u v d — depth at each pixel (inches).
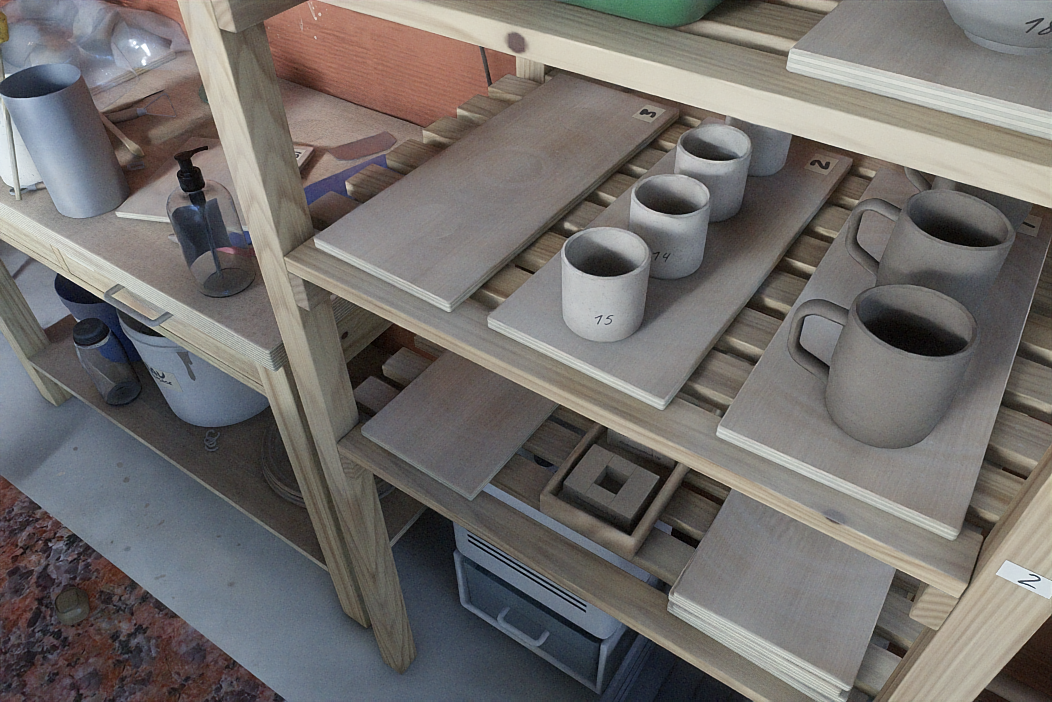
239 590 60.26
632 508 33.39
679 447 23.29
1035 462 22.66
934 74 14.81
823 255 29.56
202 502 66.07
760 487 22.28
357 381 64.45
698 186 27.48
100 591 29.33
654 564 32.91
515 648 56.64
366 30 48.54
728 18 17.96
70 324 72.72
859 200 31.28
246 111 26.20
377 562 45.97
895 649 54.39
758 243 29.37
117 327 65.74
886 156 14.80
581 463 35.12
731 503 32.72
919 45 15.71
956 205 25.26
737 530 31.80
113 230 43.09
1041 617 19.18
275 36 53.78
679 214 28.75
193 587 60.51
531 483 35.95
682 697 53.70
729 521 32.11
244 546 63.00
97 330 60.65
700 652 30.20
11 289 66.02
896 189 31.74
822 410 23.53
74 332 60.47
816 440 22.73
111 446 70.54
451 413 38.39
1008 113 14.08
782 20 17.84
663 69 16.39
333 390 36.09
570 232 31.54
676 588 30.06
